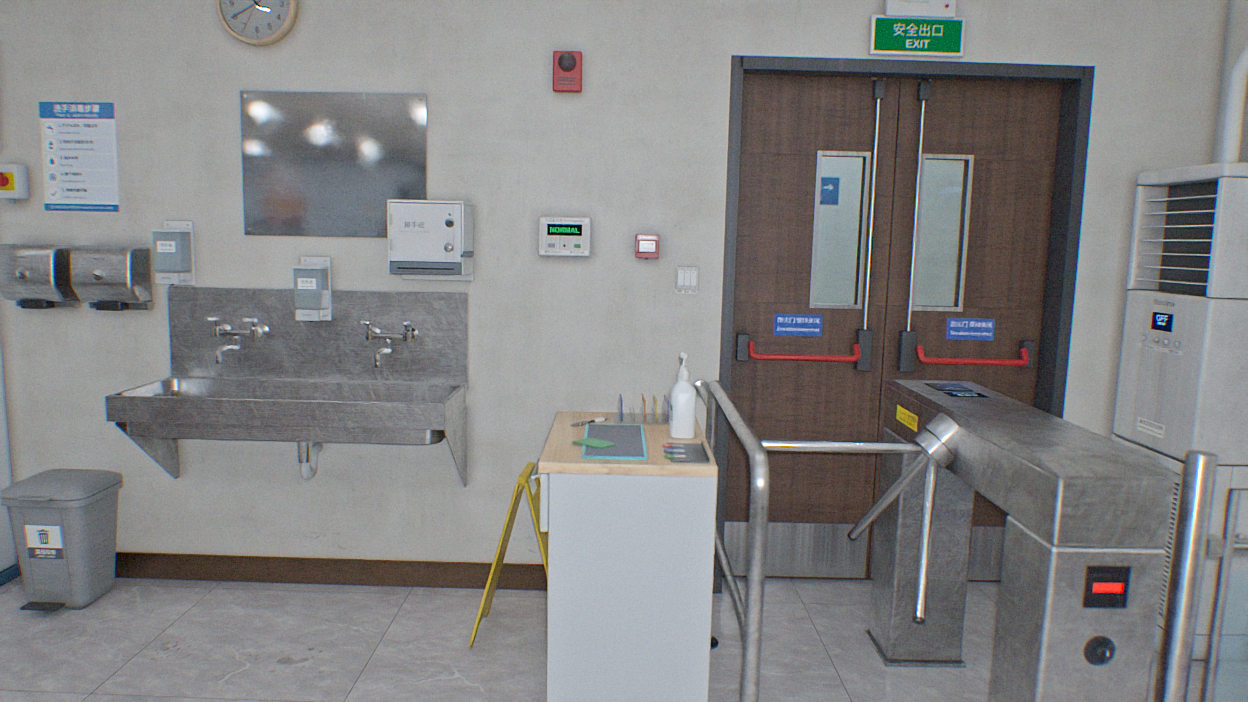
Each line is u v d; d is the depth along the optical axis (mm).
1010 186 3335
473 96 3152
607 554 1894
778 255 3377
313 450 3237
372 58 3134
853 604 3331
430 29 3119
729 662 2849
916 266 3377
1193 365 2809
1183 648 1819
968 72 3130
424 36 3123
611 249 3226
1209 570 2857
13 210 3217
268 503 3370
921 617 2105
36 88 3154
